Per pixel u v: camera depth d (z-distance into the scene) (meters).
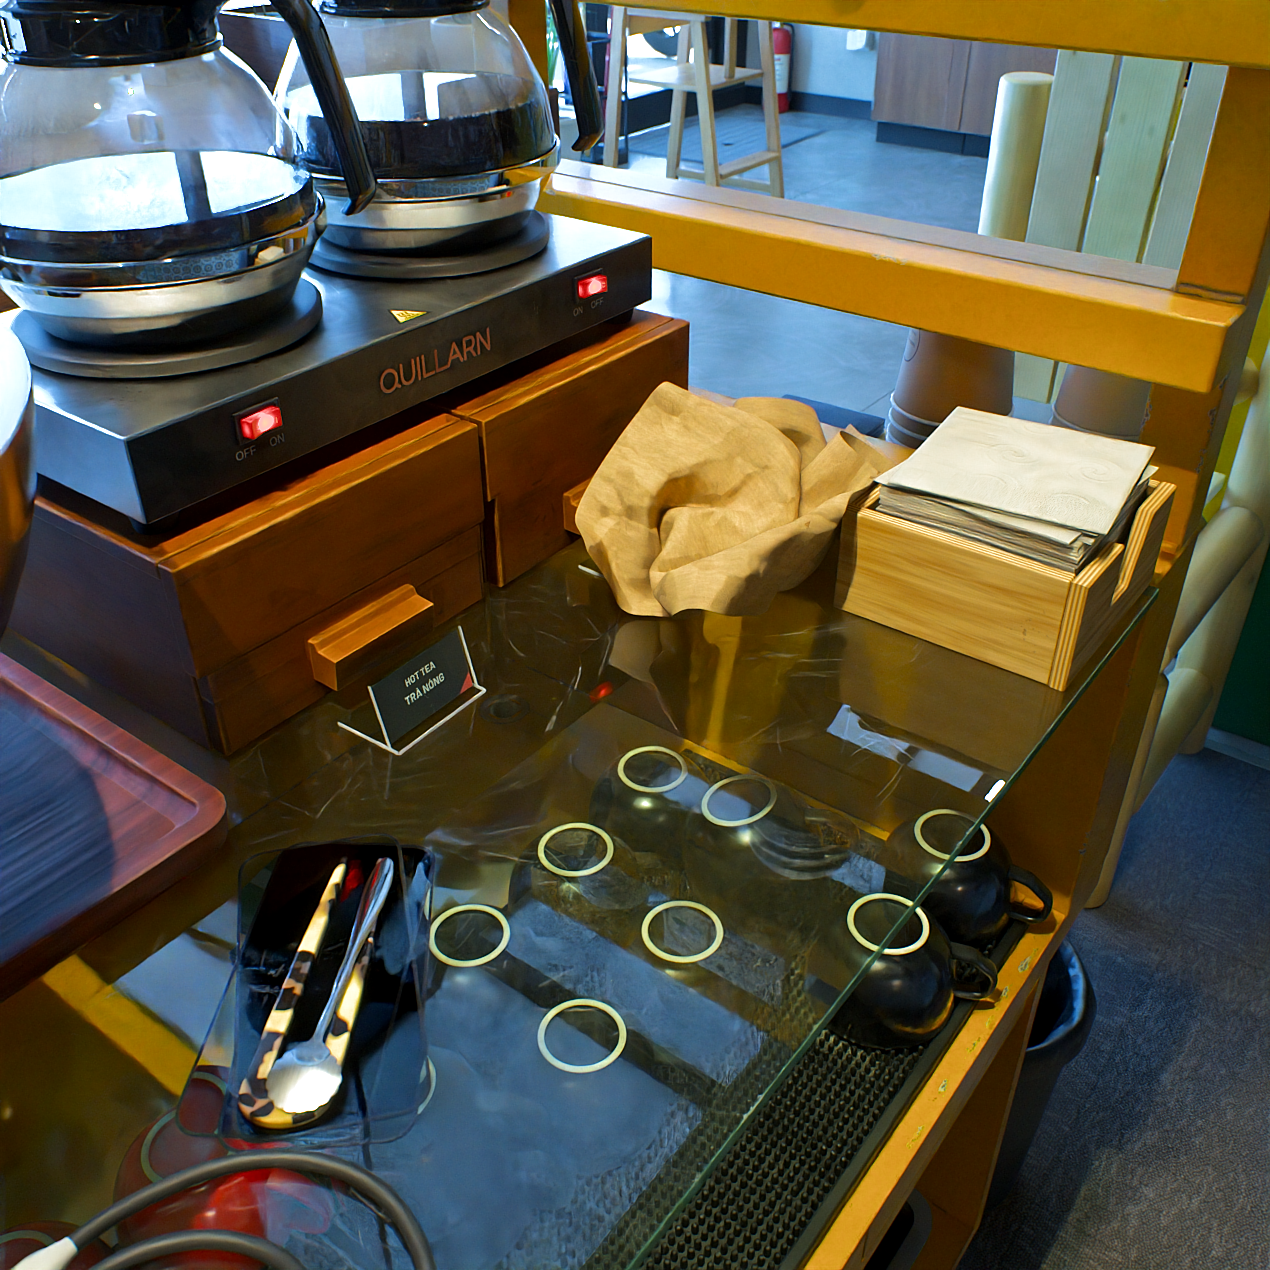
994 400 0.881
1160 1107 1.480
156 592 0.561
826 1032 0.783
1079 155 1.707
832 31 6.008
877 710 0.902
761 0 0.719
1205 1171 1.411
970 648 0.663
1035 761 0.837
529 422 0.693
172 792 0.549
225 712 0.586
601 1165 0.698
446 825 0.959
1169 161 1.641
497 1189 0.640
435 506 0.654
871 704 0.903
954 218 4.650
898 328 3.679
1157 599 0.746
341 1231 0.675
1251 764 2.007
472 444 0.661
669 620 0.993
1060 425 0.847
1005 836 0.882
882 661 0.879
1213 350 0.654
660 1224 0.685
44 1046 0.790
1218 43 0.590
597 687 1.087
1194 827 1.884
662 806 0.880
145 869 0.505
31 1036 0.796
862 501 0.680
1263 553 1.823
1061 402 0.843
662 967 0.754
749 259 0.802
